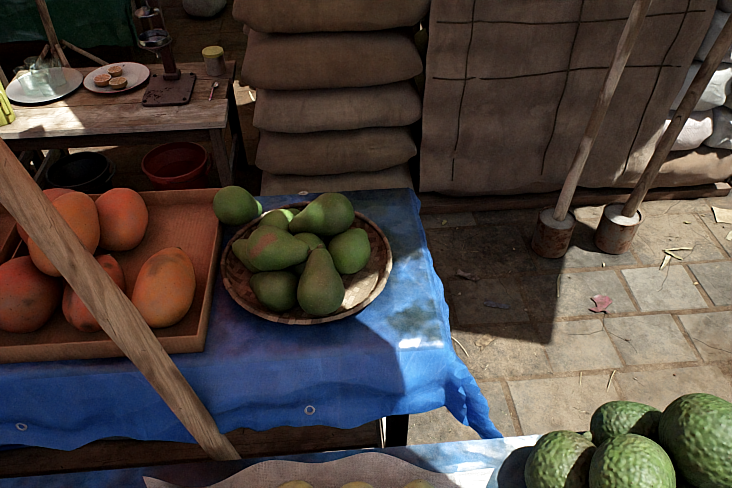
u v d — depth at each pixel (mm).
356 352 971
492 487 978
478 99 2183
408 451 1027
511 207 2632
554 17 1975
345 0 1907
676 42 2087
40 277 957
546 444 929
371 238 1154
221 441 1008
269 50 2036
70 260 671
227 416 998
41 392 953
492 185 2477
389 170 2486
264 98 2204
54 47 3076
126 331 759
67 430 982
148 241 1162
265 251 960
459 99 2187
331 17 1941
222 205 1105
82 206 1002
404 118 2243
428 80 2110
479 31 1990
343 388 991
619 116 2289
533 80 2138
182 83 2369
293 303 998
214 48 2429
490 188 2496
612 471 809
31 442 1001
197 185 2546
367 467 1003
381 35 2065
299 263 981
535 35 2018
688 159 2517
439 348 978
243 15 1921
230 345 978
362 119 2220
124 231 1080
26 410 962
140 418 987
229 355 963
